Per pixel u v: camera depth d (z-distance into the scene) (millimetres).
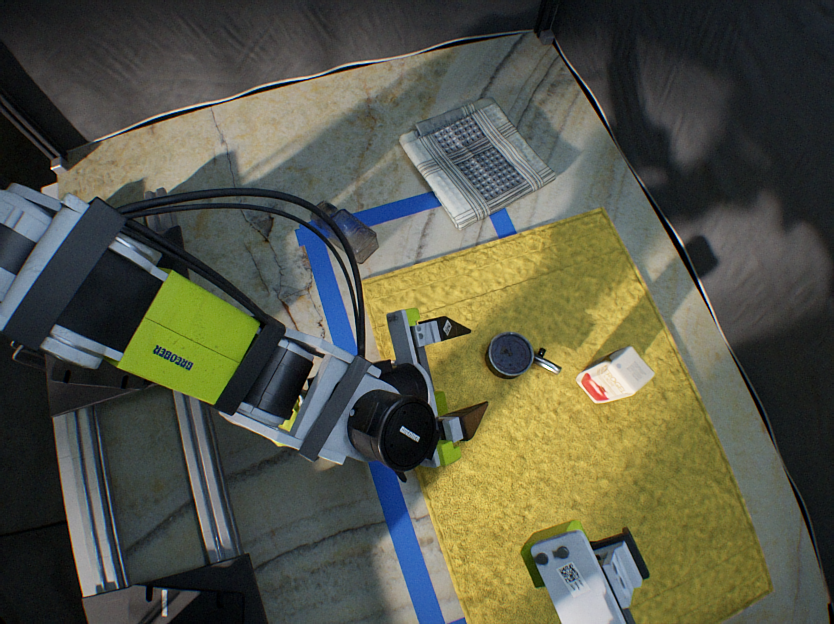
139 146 668
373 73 724
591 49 677
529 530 504
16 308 199
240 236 621
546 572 209
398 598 481
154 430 532
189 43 586
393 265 612
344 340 576
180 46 586
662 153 603
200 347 287
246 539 496
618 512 512
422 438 344
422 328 458
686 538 502
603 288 605
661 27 526
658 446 538
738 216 518
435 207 643
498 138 666
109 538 465
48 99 566
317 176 656
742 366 573
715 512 512
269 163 661
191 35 575
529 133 692
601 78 683
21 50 483
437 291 597
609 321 590
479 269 609
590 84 715
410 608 478
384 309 587
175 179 649
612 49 634
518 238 626
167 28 555
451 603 480
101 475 500
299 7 594
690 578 487
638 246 632
